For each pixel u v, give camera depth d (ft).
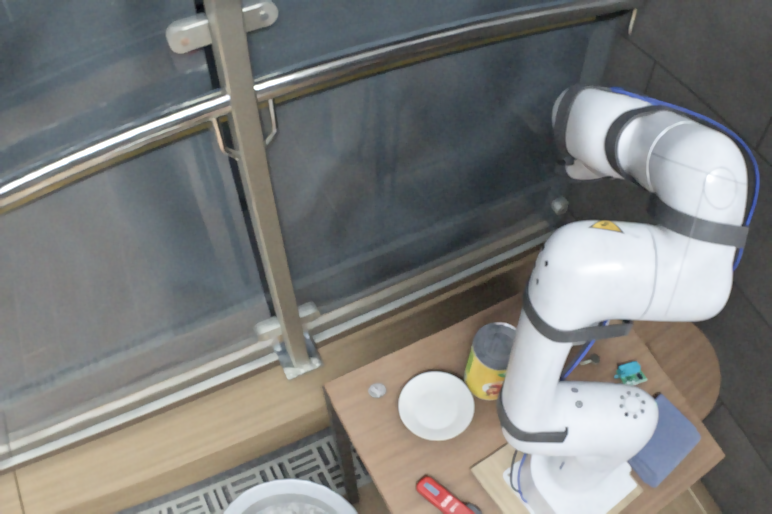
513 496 2.533
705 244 1.358
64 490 4.139
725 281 1.401
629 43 3.867
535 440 1.802
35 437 4.403
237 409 4.683
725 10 2.942
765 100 2.953
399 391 2.898
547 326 1.517
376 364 2.988
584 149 1.784
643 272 1.404
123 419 4.429
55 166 2.443
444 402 2.834
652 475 2.513
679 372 3.886
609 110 1.703
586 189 5.084
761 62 2.862
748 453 4.048
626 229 1.461
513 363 1.740
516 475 2.579
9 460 4.105
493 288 5.420
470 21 3.083
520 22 3.183
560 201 5.420
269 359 4.810
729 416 4.188
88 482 4.206
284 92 2.819
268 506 2.990
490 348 2.670
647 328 4.117
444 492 2.520
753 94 3.025
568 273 1.440
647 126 1.608
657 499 2.507
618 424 1.802
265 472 4.966
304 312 4.685
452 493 2.579
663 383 2.893
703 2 3.074
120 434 4.491
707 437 2.687
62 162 2.453
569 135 1.875
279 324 4.620
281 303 4.106
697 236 1.355
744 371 3.897
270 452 5.044
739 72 3.059
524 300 1.619
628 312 1.461
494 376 2.657
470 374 2.797
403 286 5.431
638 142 1.619
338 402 2.860
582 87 1.880
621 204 4.706
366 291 5.700
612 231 1.453
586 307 1.452
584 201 5.179
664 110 1.659
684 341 4.041
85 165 2.521
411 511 2.528
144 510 4.638
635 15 3.657
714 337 4.134
